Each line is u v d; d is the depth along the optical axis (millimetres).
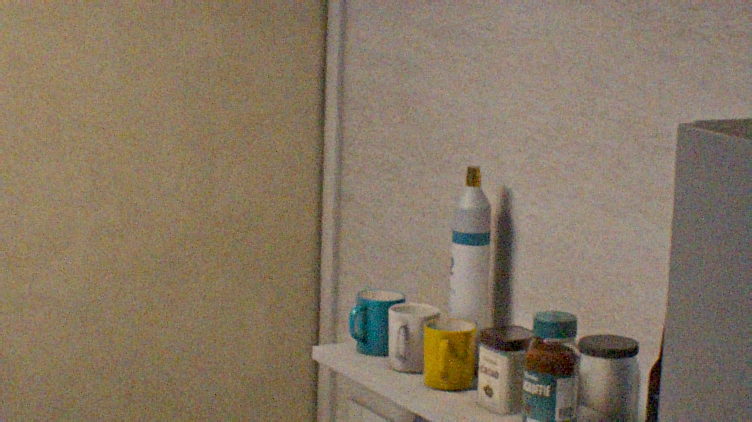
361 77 3284
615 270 2651
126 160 3231
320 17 3368
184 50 3246
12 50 3087
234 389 3425
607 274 2669
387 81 3202
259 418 3463
